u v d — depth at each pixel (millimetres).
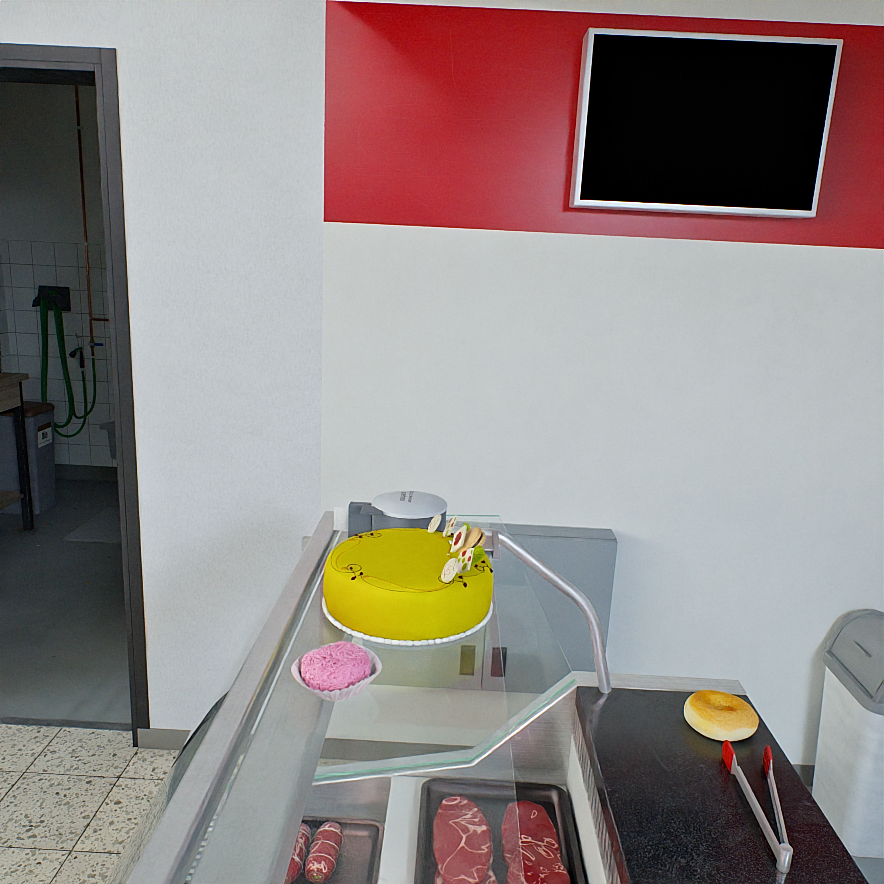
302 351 2194
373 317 2167
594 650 1333
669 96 1927
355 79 2019
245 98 2037
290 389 2222
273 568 2356
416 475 2275
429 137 2050
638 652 2397
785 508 2274
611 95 1929
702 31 1974
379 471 2275
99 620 3335
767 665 2397
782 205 1983
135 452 2273
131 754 2480
